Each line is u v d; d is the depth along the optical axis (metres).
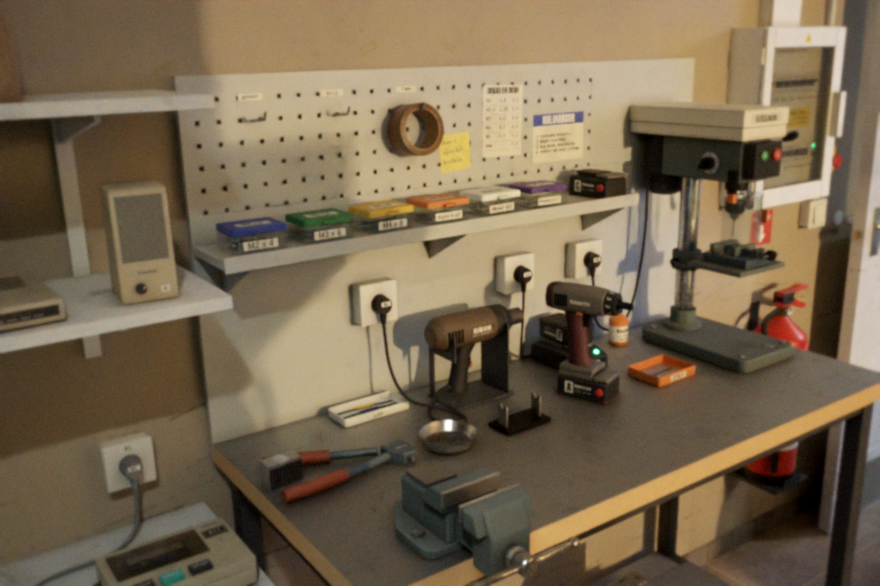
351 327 1.682
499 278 1.857
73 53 1.311
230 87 1.440
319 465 1.473
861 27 2.499
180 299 1.233
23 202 1.316
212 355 1.526
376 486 1.397
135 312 1.175
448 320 1.663
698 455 1.477
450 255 1.784
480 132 1.760
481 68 1.727
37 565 1.409
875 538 2.738
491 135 1.777
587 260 1.957
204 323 1.504
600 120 1.947
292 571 1.756
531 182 1.794
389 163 1.651
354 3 1.561
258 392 1.595
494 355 1.773
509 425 1.594
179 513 1.560
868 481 2.849
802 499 2.881
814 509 2.917
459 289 1.818
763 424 1.592
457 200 1.615
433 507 1.211
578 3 1.865
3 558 1.415
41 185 1.326
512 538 1.126
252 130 1.478
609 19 1.927
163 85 1.398
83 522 1.480
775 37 2.105
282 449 1.536
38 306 1.113
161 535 1.489
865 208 2.466
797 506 2.872
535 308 1.958
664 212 2.142
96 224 1.385
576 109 1.898
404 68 1.624
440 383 1.824
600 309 1.657
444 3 1.671
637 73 1.982
